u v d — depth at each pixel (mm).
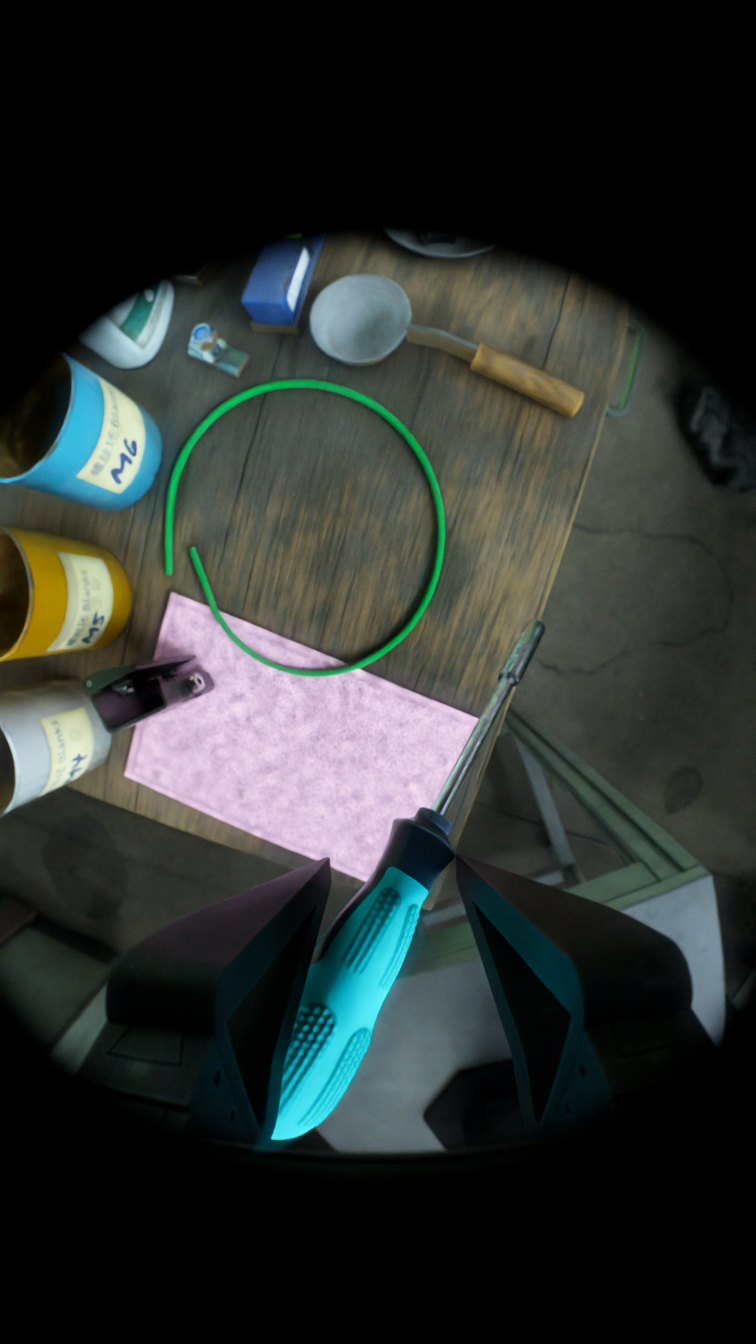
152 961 64
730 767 1103
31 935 1334
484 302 269
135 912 1378
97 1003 1243
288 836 364
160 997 60
